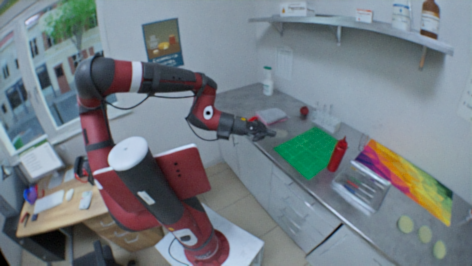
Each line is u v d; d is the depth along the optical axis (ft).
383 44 2.102
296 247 3.532
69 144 2.847
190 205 1.391
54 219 1.394
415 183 1.736
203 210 1.508
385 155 2.424
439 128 1.555
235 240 1.940
